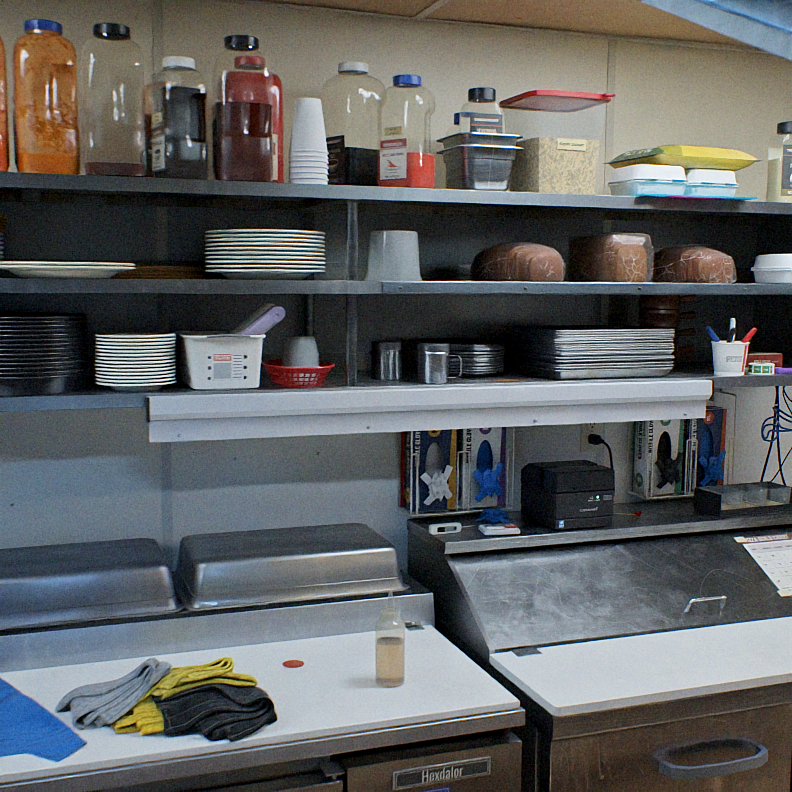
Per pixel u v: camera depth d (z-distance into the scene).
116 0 2.414
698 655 2.272
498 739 2.045
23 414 2.444
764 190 3.075
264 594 2.346
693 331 2.878
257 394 2.164
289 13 2.551
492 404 2.350
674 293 2.506
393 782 1.950
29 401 2.037
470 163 2.326
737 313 3.087
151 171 2.273
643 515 2.796
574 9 2.567
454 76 2.712
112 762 1.765
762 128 3.049
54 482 2.485
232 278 2.283
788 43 0.572
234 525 2.645
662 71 2.917
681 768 2.082
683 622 2.464
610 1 2.493
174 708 1.872
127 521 2.553
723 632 2.423
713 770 2.095
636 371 2.518
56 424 2.472
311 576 2.385
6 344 2.021
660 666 2.205
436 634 2.395
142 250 2.492
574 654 2.273
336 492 2.727
